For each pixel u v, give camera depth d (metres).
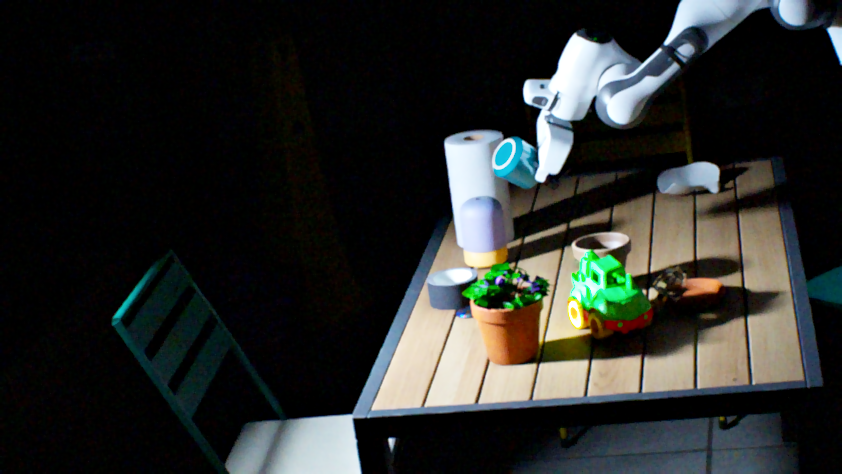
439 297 3.464
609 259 3.229
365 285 5.971
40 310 4.690
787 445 4.356
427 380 3.129
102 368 4.718
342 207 6.915
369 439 3.022
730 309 3.266
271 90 5.485
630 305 3.173
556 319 3.338
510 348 3.129
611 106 3.378
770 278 3.395
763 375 2.949
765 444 4.376
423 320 3.427
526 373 3.102
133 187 7.398
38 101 7.596
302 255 5.586
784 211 3.782
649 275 3.574
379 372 3.194
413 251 6.259
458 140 3.791
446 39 7.777
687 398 2.916
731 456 4.341
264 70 5.491
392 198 6.944
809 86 7.535
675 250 3.632
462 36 7.778
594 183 4.173
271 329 5.144
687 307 3.280
